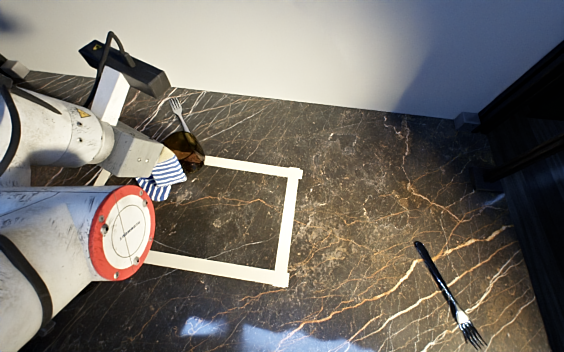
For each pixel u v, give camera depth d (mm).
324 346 403
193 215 509
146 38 548
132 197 201
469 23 414
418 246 474
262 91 643
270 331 413
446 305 430
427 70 508
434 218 504
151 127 617
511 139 1555
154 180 525
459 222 499
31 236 137
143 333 412
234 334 411
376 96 595
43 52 641
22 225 139
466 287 443
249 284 447
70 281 148
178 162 475
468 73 499
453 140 595
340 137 600
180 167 488
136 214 206
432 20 419
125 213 191
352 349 401
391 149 583
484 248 475
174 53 574
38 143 224
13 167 207
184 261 466
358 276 452
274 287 444
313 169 559
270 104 652
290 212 510
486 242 480
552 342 1055
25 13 539
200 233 491
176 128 615
